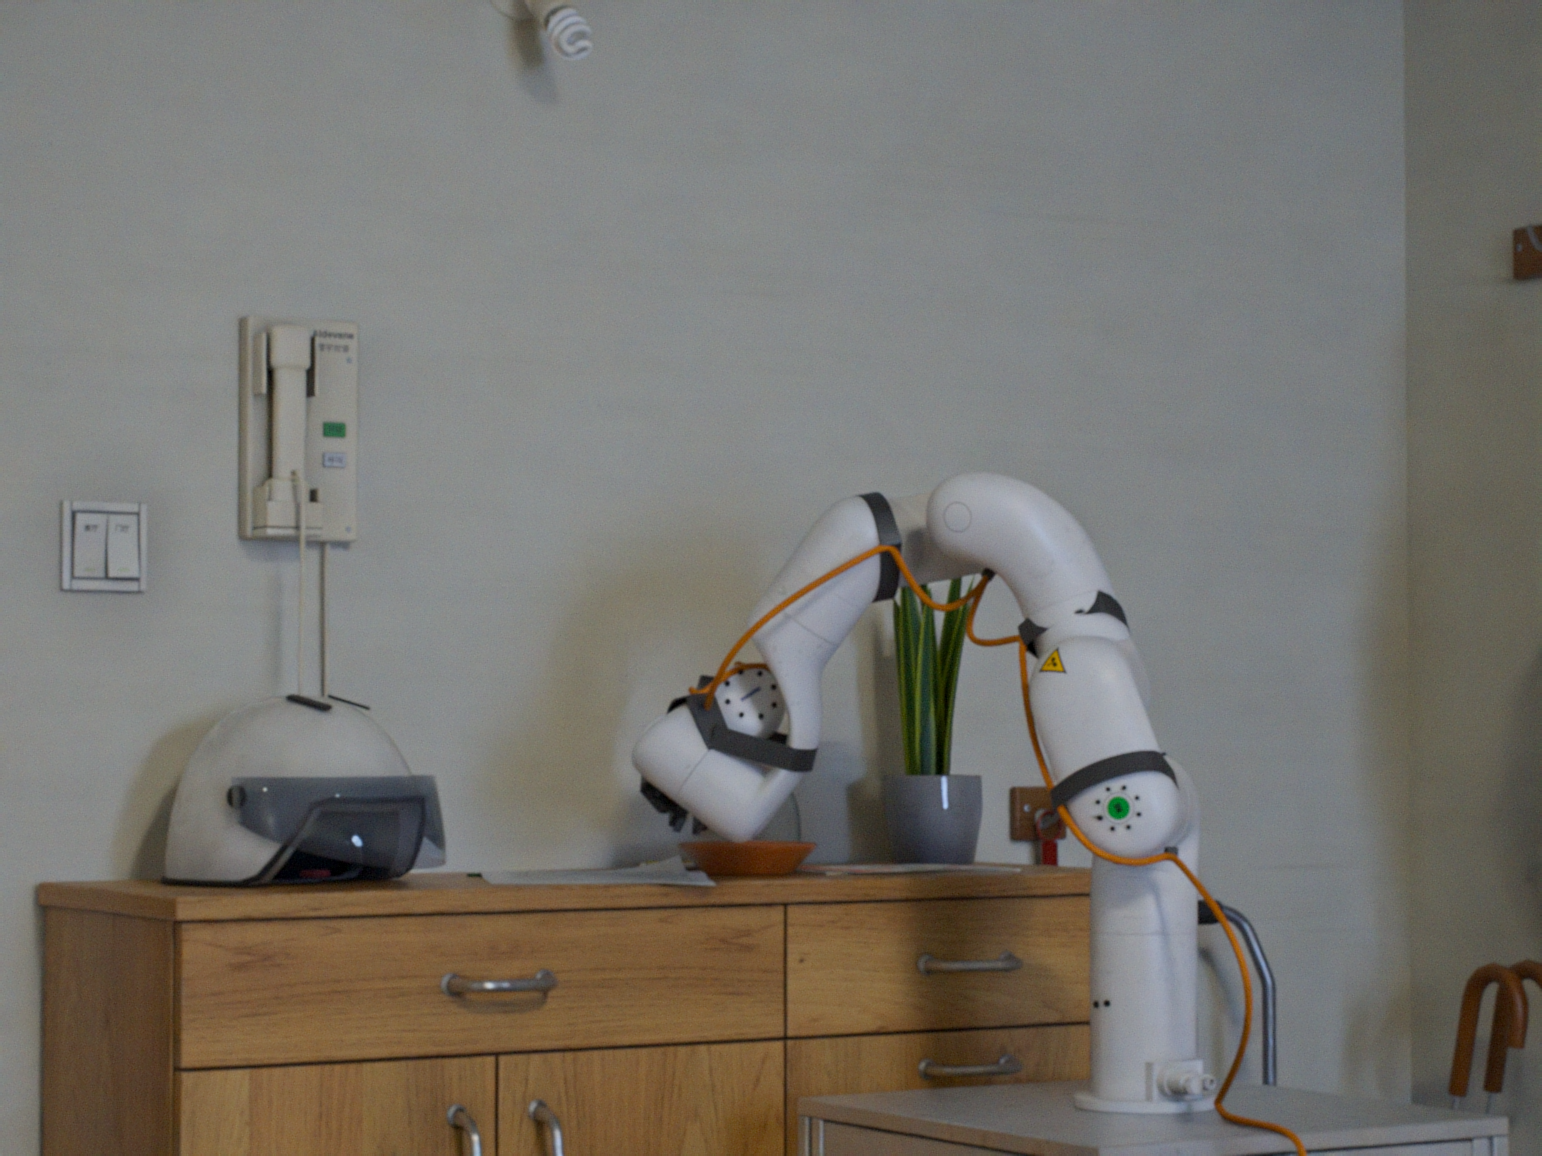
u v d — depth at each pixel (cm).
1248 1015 306.6
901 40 403.7
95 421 353.1
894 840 386.9
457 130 374.6
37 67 351.2
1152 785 315.2
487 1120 334.2
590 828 379.9
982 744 406.1
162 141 357.7
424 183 372.4
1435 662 434.8
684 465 387.3
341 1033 326.9
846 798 396.5
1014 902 365.7
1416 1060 436.2
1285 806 428.3
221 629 359.2
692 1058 345.7
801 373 395.4
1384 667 437.0
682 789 337.0
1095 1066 324.1
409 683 369.6
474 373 374.7
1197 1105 321.0
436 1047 331.7
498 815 374.4
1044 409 412.1
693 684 387.0
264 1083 322.8
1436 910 433.8
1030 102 412.6
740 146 392.3
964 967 357.2
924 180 404.6
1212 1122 312.7
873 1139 323.5
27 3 350.9
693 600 387.3
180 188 358.5
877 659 399.2
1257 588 427.3
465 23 375.5
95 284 353.6
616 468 383.0
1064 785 317.2
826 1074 353.4
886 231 401.8
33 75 351.0
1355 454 435.8
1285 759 428.6
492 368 375.8
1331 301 434.6
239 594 360.3
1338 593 433.7
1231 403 426.2
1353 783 433.9
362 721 340.6
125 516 353.3
